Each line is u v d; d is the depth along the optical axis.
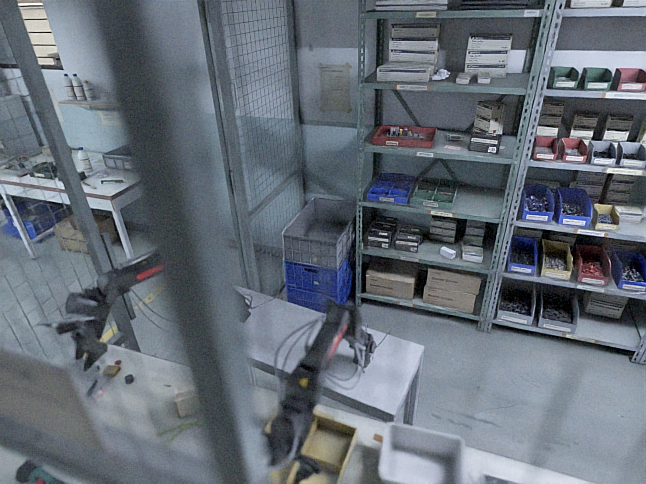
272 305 1.733
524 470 1.125
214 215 0.282
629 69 2.022
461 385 2.464
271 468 0.845
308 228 3.243
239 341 0.343
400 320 0.263
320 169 0.229
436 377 2.520
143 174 0.252
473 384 0.269
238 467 0.395
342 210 3.223
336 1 2.554
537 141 2.319
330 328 1.044
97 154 3.797
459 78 0.187
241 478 0.405
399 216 3.131
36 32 3.445
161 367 0.393
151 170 0.248
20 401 0.532
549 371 2.534
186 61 0.233
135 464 0.558
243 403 0.368
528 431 2.199
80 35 0.239
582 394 2.386
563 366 2.563
